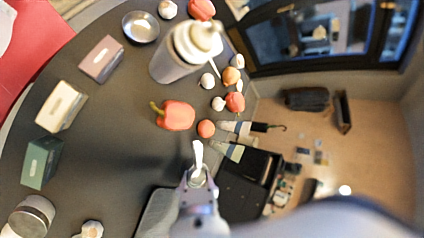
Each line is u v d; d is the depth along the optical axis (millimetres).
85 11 353
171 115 203
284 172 1303
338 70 1066
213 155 404
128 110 195
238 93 383
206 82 301
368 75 732
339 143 1069
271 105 2192
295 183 1217
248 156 1449
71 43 93
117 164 180
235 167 1471
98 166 150
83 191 121
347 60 883
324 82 1279
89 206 124
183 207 130
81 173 124
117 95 176
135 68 195
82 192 119
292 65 1492
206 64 340
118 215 167
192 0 219
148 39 197
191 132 323
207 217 106
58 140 93
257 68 1920
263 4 932
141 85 210
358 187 662
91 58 101
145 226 211
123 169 189
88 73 102
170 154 277
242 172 1369
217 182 1492
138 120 213
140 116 215
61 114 79
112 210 159
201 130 309
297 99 1529
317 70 1289
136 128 211
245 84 536
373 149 698
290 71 1595
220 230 94
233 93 384
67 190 97
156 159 248
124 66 177
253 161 1365
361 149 820
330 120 1293
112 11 129
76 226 91
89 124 140
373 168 618
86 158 134
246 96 2136
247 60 1860
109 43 115
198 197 153
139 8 166
